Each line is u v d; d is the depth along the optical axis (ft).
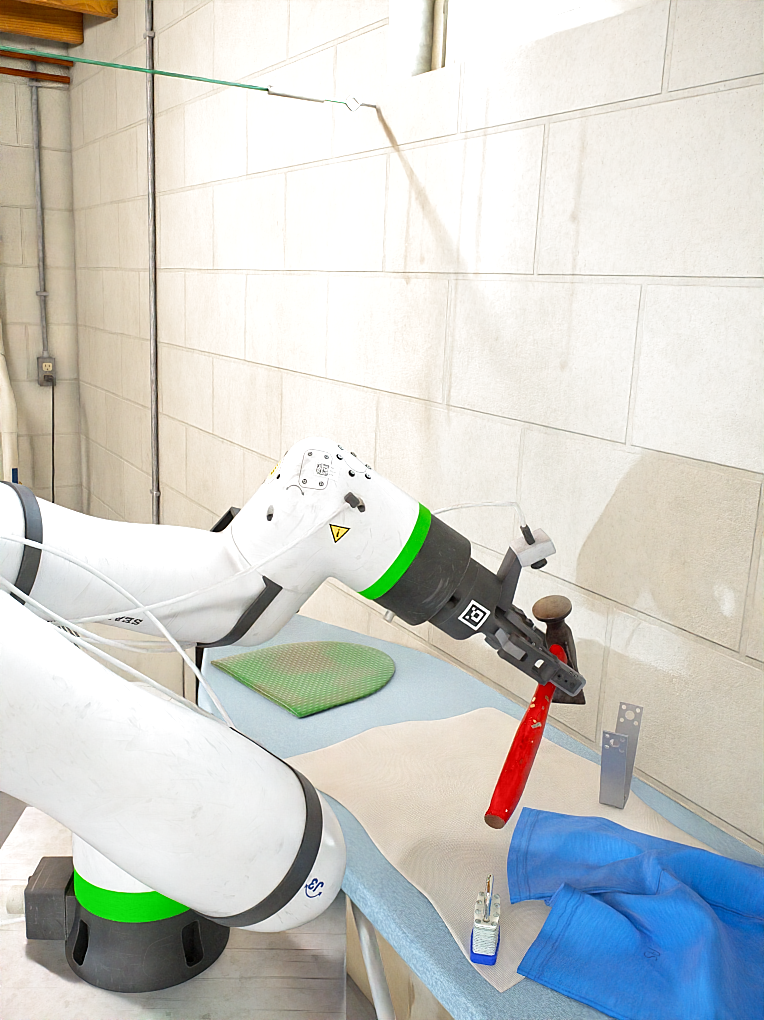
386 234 5.308
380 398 5.511
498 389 4.557
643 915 2.563
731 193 3.335
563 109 4.020
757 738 3.430
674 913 2.507
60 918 2.912
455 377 4.852
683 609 3.678
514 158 4.317
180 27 7.758
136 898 2.764
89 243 10.729
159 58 8.248
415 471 5.251
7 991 2.781
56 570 2.392
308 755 3.527
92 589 2.496
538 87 4.142
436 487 5.085
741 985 2.399
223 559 2.798
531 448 4.382
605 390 3.943
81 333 11.378
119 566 2.548
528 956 2.477
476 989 2.385
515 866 2.868
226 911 2.256
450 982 2.415
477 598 2.910
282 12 6.175
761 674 3.392
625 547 3.918
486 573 2.969
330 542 2.744
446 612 2.907
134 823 1.992
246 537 2.811
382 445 5.535
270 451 6.912
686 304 3.544
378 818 3.129
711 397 3.481
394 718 3.869
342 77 5.583
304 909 2.354
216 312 7.595
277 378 6.704
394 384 5.366
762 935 2.611
